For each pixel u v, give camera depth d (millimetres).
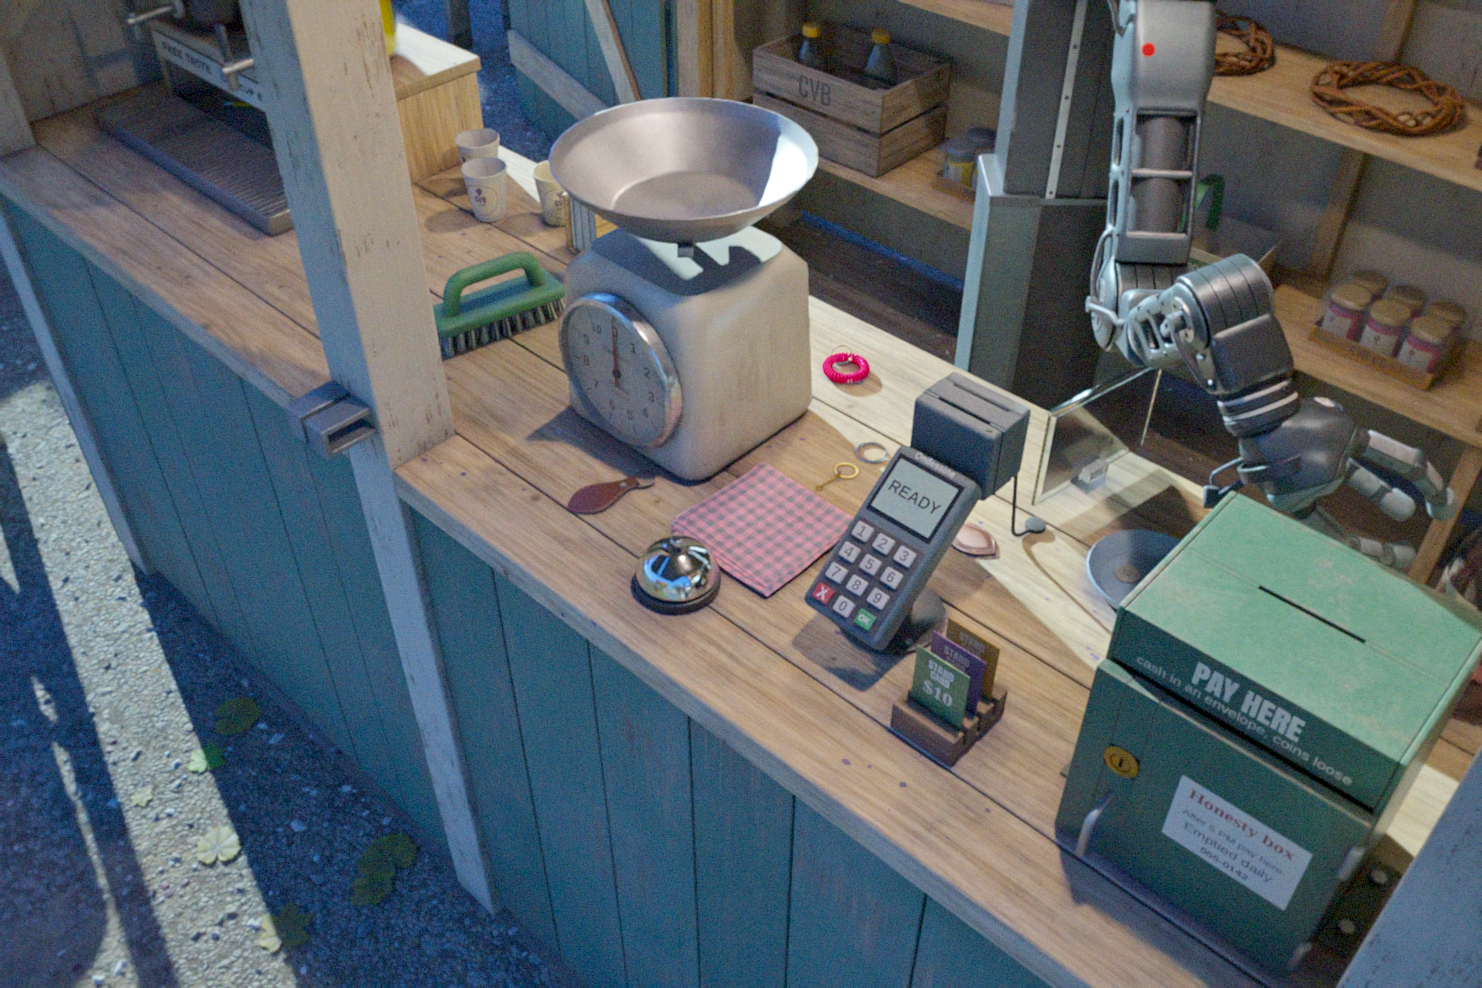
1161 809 966
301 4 1095
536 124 4053
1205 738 899
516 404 1508
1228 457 2854
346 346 1341
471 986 1919
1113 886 1027
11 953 1952
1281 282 2618
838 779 1107
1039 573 1296
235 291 1696
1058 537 1336
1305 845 881
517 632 1424
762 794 1207
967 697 1118
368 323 1306
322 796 2177
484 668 1545
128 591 2542
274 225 1793
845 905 1202
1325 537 967
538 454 1438
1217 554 953
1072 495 1385
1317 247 2599
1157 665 917
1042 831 1067
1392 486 2781
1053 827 1069
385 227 1267
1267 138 2603
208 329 1628
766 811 1218
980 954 1077
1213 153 2701
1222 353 1012
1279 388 1015
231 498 1944
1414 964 726
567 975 1932
